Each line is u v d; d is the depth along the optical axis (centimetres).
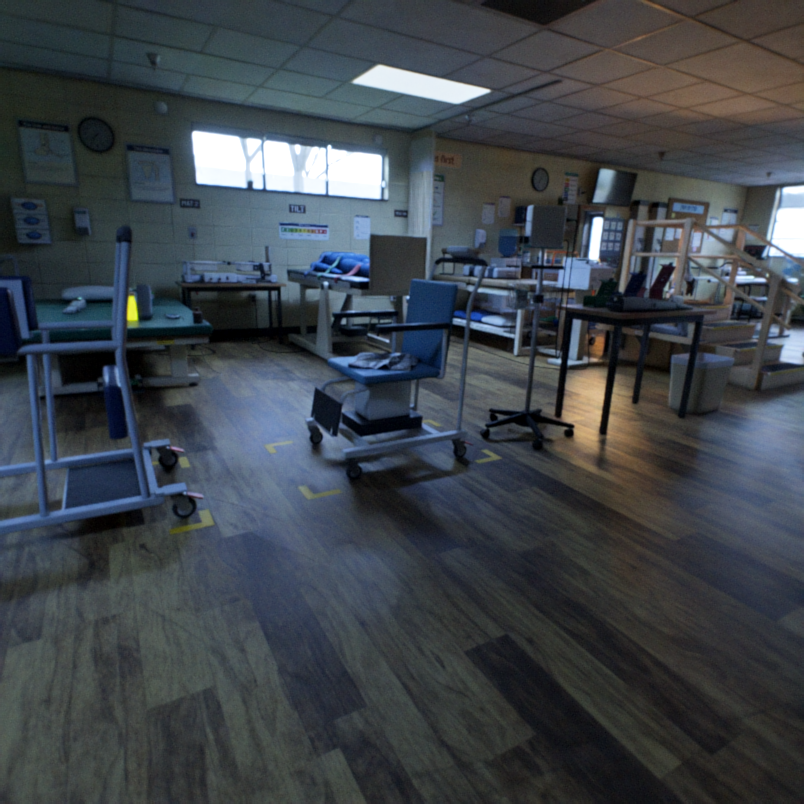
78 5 327.5
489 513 216.5
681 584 173.5
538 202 773.7
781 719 123.5
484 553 187.6
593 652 142.4
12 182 471.7
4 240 479.4
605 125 583.6
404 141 646.0
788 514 224.1
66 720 117.2
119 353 177.9
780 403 400.1
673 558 188.4
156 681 128.4
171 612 152.5
